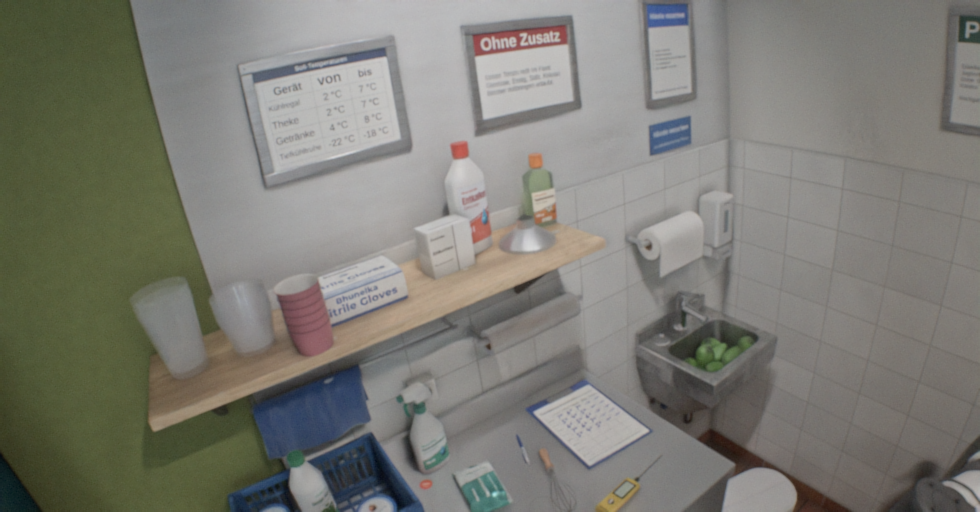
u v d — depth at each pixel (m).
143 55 0.843
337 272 1.108
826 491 1.933
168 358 0.976
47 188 0.806
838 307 1.695
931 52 1.172
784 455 2.094
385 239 1.242
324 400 1.181
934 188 1.288
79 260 0.872
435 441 1.344
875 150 1.418
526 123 1.368
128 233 0.916
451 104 1.235
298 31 0.994
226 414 1.109
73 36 0.760
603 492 1.235
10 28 0.691
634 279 1.783
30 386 0.862
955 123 1.172
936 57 1.165
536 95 1.354
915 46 1.204
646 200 1.706
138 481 1.041
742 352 1.806
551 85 1.371
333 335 0.993
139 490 1.046
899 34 1.231
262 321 1.083
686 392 1.735
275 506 1.147
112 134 0.851
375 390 1.338
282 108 1.020
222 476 1.160
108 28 0.792
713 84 1.751
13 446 0.859
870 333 1.607
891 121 1.344
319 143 1.086
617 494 1.198
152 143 0.899
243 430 1.164
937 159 1.257
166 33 0.854
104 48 0.798
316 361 0.934
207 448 1.122
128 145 0.874
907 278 1.441
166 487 1.083
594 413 1.506
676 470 1.260
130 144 0.876
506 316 1.512
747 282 2.027
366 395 1.270
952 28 1.091
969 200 1.206
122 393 0.980
